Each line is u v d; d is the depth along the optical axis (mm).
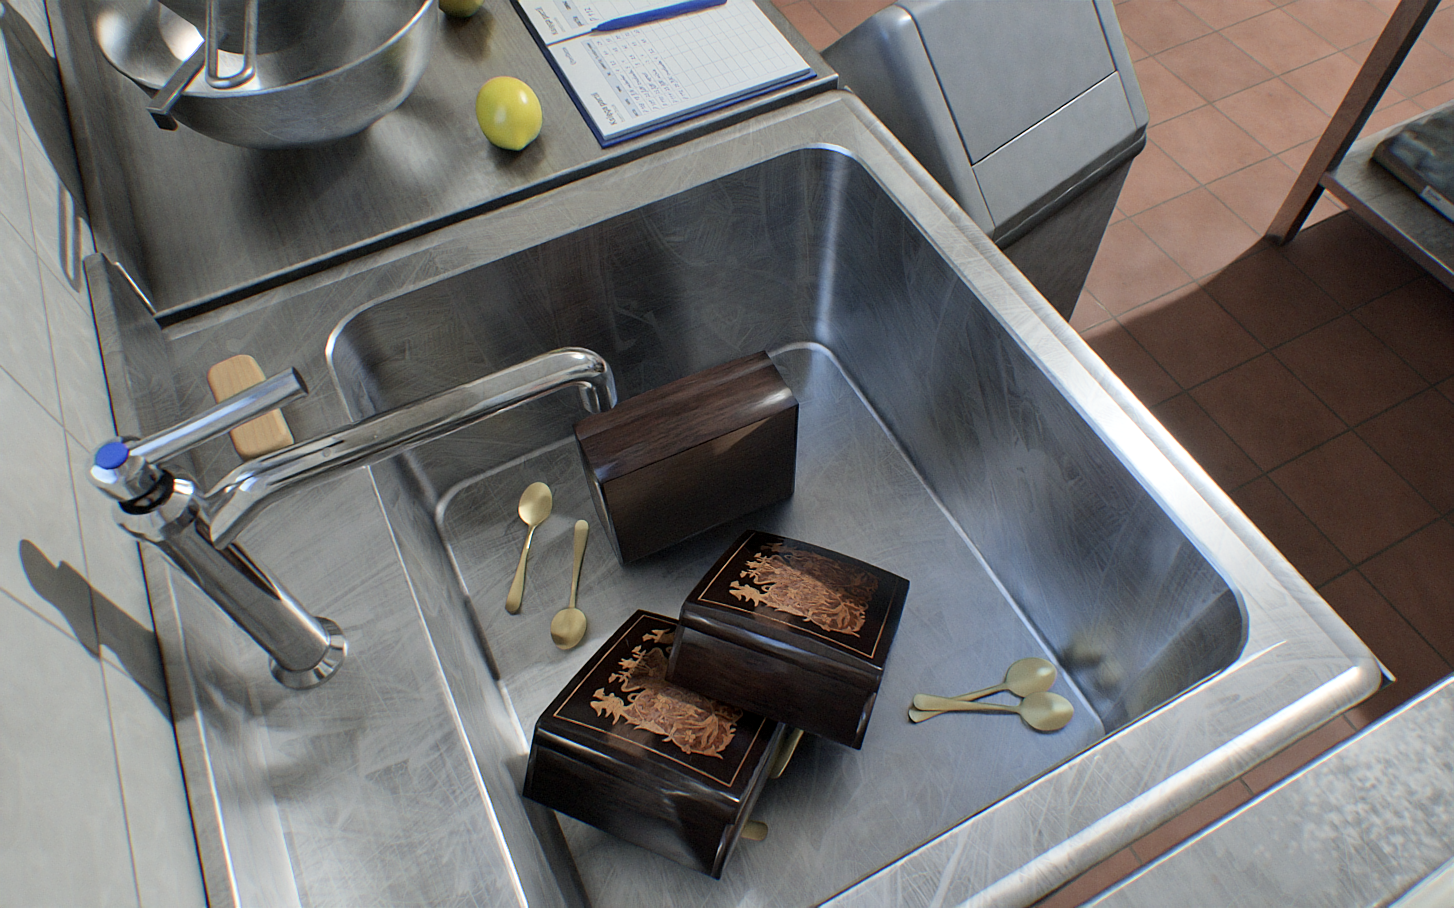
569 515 1002
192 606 588
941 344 880
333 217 860
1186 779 580
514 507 1009
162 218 864
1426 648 1548
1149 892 547
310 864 567
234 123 795
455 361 897
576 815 724
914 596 944
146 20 879
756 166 894
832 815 835
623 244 888
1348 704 603
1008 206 1180
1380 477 1721
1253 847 559
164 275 826
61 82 885
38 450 511
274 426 698
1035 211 1221
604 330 959
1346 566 1629
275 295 810
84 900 379
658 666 795
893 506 999
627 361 1009
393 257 832
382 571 670
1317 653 622
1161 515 690
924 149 1134
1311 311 1932
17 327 553
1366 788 575
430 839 573
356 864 567
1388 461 1739
